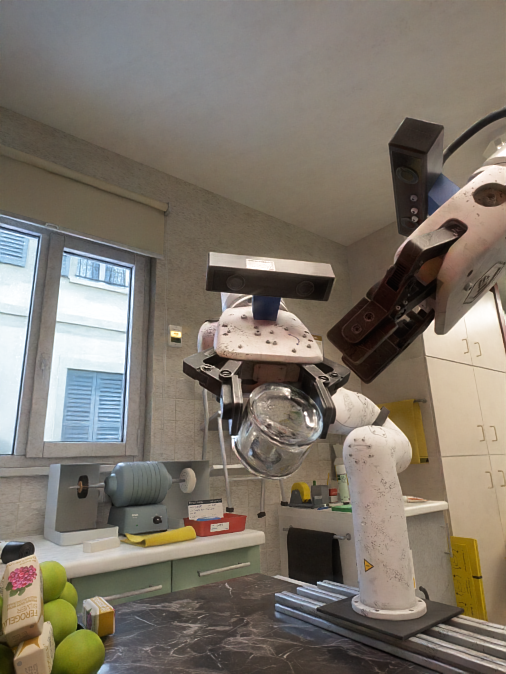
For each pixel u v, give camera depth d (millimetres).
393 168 328
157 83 1870
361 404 887
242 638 732
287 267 412
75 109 1991
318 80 1883
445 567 2210
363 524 760
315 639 718
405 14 1615
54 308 1928
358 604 741
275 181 2553
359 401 887
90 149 2187
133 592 1203
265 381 395
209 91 1920
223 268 396
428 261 299
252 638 731
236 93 1935
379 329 296
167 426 2065
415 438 2543
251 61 1783
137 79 1848
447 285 274
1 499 1591
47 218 1946
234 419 319
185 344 2248
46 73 1805
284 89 1923
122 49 1712
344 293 3196
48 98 1927
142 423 2070
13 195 1879
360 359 294
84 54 1728
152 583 1280
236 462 2252
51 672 573
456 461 2595
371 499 759
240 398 319
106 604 790
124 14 1580
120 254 2195
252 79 1867
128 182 2278
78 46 1694
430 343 2749
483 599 2190
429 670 601
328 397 336
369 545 744
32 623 546
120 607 915
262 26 1641
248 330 407
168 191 2426
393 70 1847
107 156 2239
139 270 2240
